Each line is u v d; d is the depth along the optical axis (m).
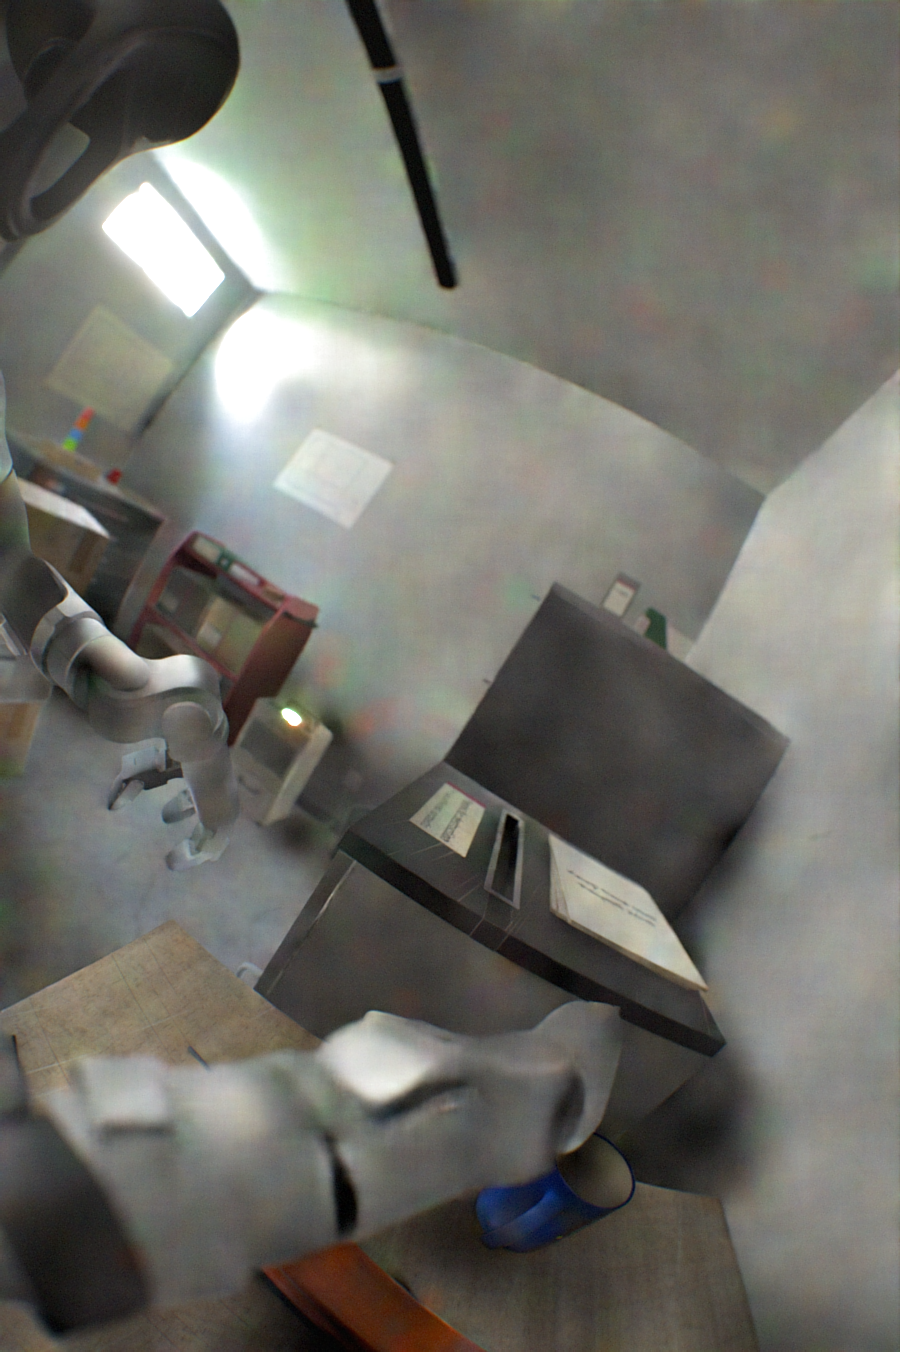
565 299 1.616
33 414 1.841
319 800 2.348
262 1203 0.050
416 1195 0.070
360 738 2.324
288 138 1.091
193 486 2.589
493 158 0.998
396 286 2.071
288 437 2.484
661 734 0.883
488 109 0.777
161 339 2.315
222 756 0.349
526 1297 0.131
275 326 2.571
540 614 0.934
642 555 2.131
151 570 2.614
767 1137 0.291
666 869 0.866
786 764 0.829
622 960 0.444
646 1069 0.358
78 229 1.263
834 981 0.390
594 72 0.511
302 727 1.949
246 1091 0.075
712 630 1.905
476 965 0.394
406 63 0.632
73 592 0.297
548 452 2.227
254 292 2.639
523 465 2.245
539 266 1.488
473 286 1.817
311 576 2.408
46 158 0.494
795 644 1.056
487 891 0.451
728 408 1.660
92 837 1.195
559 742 0.917
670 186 0.815
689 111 0.516
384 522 2.353
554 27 0.387
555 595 0.930
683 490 2.103
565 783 0.911
